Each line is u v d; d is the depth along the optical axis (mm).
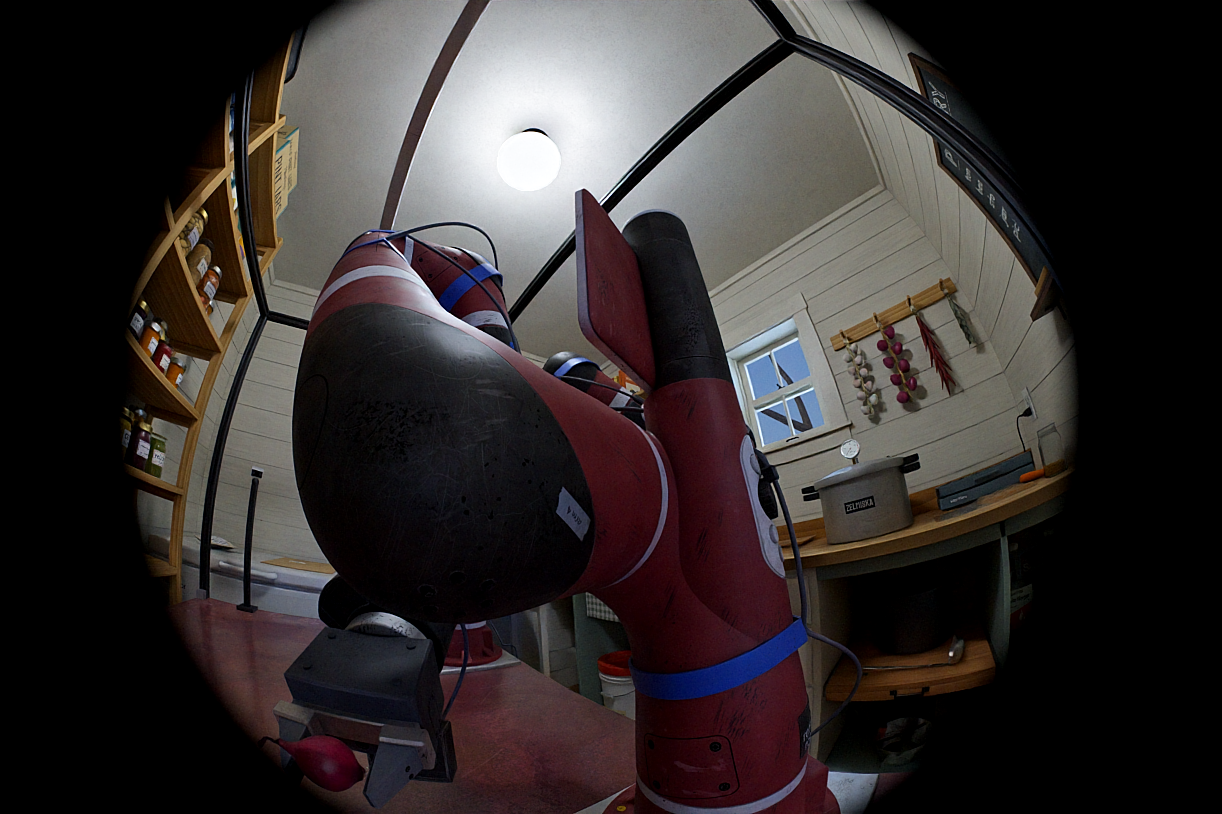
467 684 481
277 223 1064
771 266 1661
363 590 81
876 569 622
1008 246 350
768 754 113
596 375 632
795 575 803
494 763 245
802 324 1456
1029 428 517
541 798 189
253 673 247
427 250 385
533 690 481
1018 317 443
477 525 87
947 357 873
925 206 776
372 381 90
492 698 433
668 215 320
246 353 745
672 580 197
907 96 171
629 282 259
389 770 69
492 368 114
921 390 961
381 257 207
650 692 168
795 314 1494
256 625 442
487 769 231
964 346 809
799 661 161
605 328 197
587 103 936
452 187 1210
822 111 850
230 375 1109
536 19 608
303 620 618
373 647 137
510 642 1652
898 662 546
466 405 97
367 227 1291
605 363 2746
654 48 727
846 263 1292
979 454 716
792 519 1335
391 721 98
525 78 816
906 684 429
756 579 178
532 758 265
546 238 1562
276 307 1376
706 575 187
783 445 1425
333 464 78
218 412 1019
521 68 777
